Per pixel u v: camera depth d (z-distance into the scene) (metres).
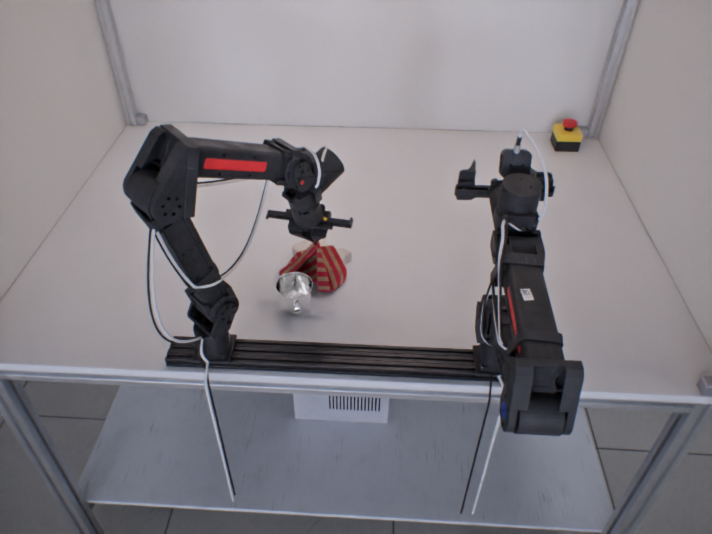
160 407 1.785
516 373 0.752
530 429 0.784
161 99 1.816
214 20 1.653
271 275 1.314
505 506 1.550
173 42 1.700
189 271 0.949
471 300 1.253
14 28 1.264
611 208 1.508
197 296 1.013
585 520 1.521
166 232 0.880
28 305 1.242
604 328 1.192
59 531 1.736
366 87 1.752
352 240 1.408
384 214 1.488
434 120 1.807
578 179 1.611
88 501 1.565
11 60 1.258
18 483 1.851
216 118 1.846
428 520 1.523
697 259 1.206
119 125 1.795
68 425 2.011
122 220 1.469
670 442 1.181
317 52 1.693
